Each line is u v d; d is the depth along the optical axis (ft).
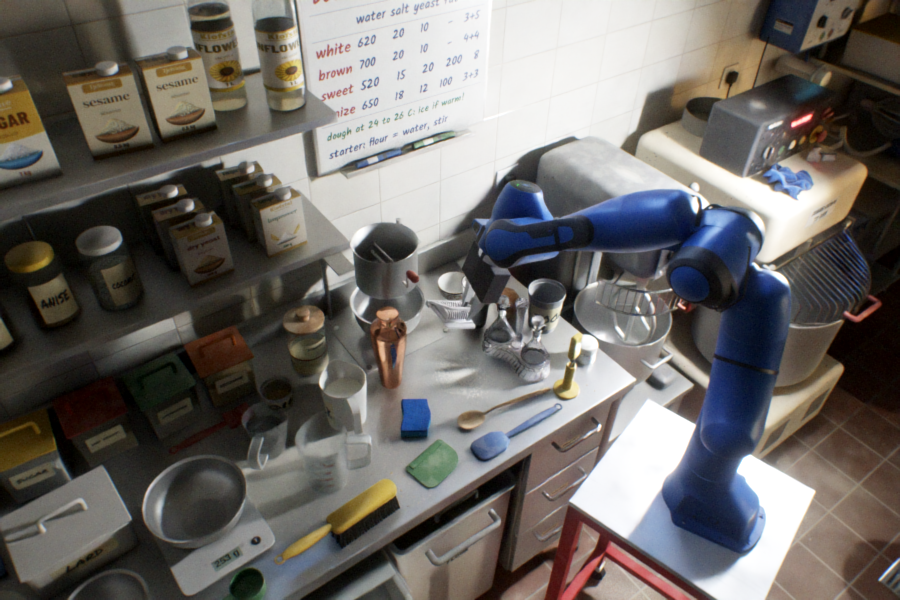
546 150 7.113
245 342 5.559
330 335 6.256
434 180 6.389
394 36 5.199
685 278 3.645
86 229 4.673
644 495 5.057
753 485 5.143
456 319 5.529
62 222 4.549
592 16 6.414
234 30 4.078
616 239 4.049
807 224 6.956
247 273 4.708
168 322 5.506
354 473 5.170
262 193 4.773
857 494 8.533
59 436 5.358
